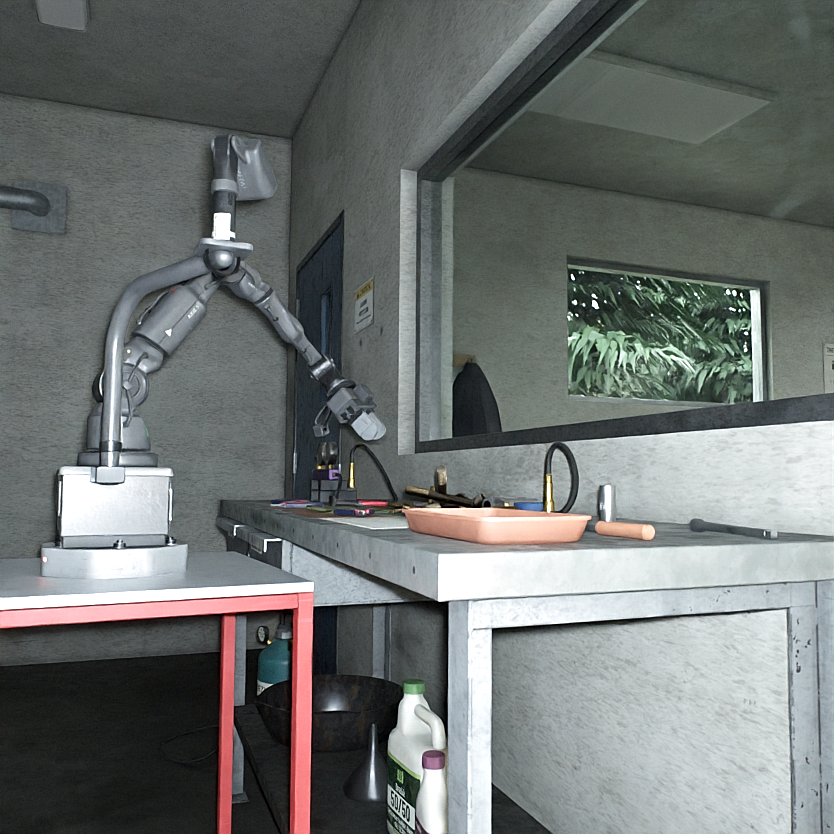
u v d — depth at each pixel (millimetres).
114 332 1128
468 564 737
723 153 4783
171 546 1285
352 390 1588
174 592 1105
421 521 968
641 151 4768
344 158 3437
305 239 4162
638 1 1736
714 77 3878
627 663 1398
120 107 4242
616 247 5414
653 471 1348
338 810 1623
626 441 1424
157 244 4320
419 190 2686
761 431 1120
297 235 4371
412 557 793
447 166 2562
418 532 992
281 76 3906
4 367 4007
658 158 4869
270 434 4472
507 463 1867
